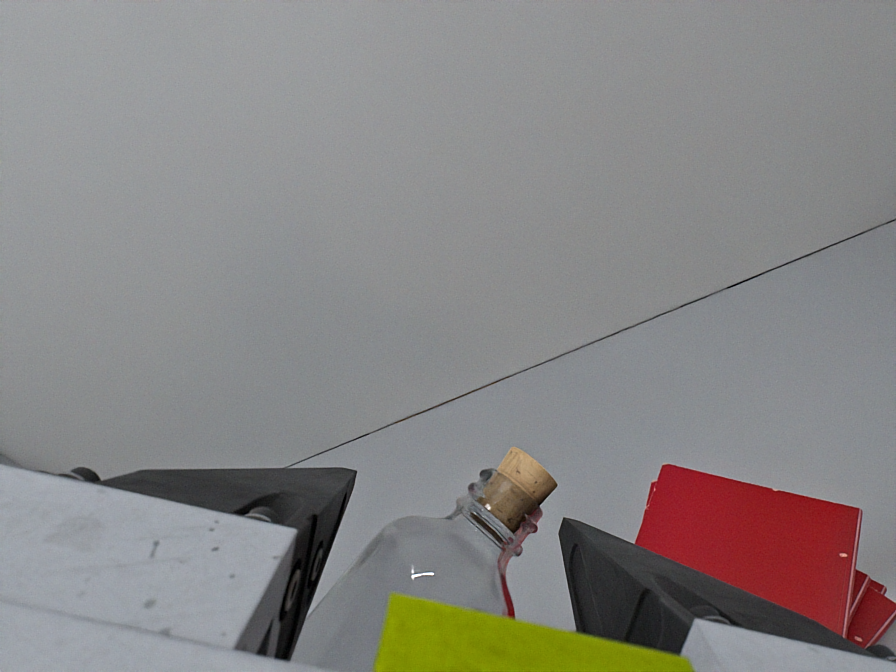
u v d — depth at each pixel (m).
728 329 0.535
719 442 0.453
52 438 0.642
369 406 0.647
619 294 0.571
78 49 0.396
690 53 0.429
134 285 0.522
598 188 0.495
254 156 0.454
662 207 0.511
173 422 0.640
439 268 0.535
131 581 0.055
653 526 0.348
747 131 0.472
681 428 0.479
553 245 0.528
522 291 0.560
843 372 0.447
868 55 0.440
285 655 0.087
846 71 0.446
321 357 0.595
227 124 0.436
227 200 0.476
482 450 0.569
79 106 0.420
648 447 0.481
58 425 0.629
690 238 0.535
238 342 0.574
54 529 0.060
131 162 0.449
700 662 0.067
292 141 0.448
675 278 0.564
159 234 0.491
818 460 0.406
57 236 0.485
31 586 0.052
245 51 0.405
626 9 0.406
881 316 0.468
